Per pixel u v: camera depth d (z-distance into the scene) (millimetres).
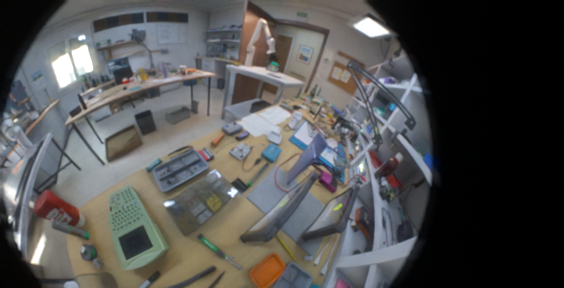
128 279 154
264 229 156
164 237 246
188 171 384
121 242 186
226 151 461
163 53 2392
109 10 736
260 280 185
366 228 187
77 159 1182
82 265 127
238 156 436
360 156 375
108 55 1420
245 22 1122
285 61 2631
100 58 1416
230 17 1889
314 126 670
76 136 1539
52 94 931
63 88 1113
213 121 1956
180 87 3212
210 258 224
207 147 468
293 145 526
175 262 209
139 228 218
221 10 1854
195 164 406
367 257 84
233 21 1932
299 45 2038
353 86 1063
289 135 581
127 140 1502
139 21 1375
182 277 187
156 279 173
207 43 2913
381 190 168
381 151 257
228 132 514
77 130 738
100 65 1523
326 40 973
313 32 1508
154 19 1536
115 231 198
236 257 228
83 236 171
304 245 235
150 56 2058
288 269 196
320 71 1429
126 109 2211
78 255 140
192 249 236
